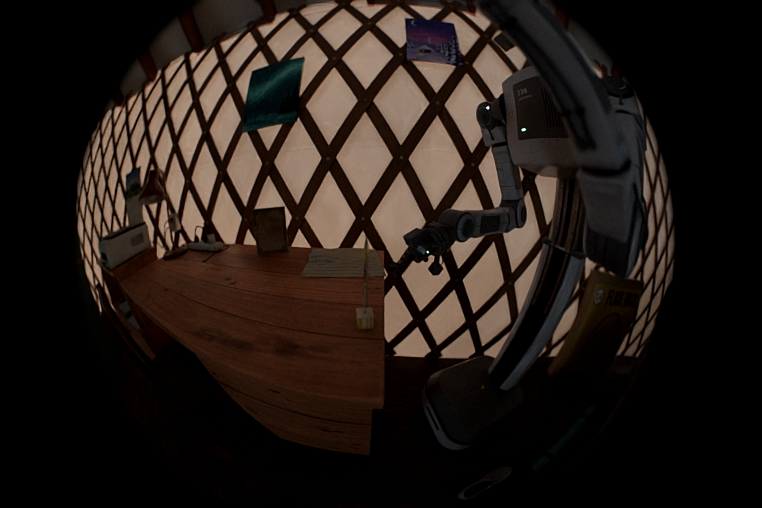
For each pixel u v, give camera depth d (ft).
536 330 1.393
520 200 1.513
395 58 1.779
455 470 1.022
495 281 2.698
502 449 1.094
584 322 1.747
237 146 2.325
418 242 1.117
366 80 2.053
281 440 1.485
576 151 0.259
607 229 0.259
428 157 2.345
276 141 2.263
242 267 1.749
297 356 0.823
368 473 1.158
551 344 2.505
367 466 1.281
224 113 2.058
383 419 2.124
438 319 3.124
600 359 1.302
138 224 1.294
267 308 1.174
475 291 2.828
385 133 2.232
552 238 1.303
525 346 1.496
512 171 1.436
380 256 2.217
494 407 1.470
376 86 1.977
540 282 1.427
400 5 1.281
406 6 1.280
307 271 1.768
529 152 0.964
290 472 0.959
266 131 2.308
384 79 1.928
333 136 2.370
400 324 3.275
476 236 1.299
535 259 2.389
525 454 0.758
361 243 2.848
